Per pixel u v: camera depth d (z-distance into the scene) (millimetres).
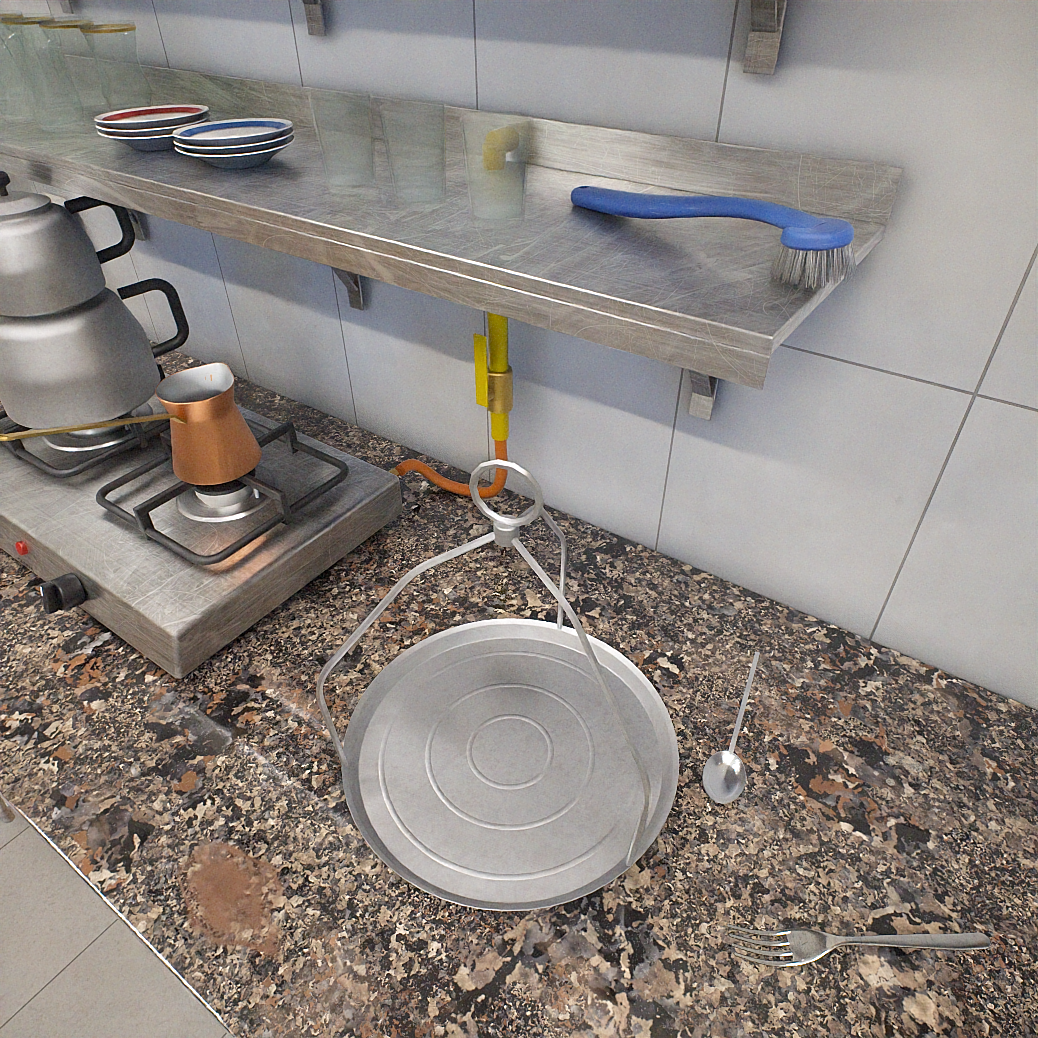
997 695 730
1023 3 472
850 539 742
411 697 733
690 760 677
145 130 737
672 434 802
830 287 489
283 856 612
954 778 660
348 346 1047
